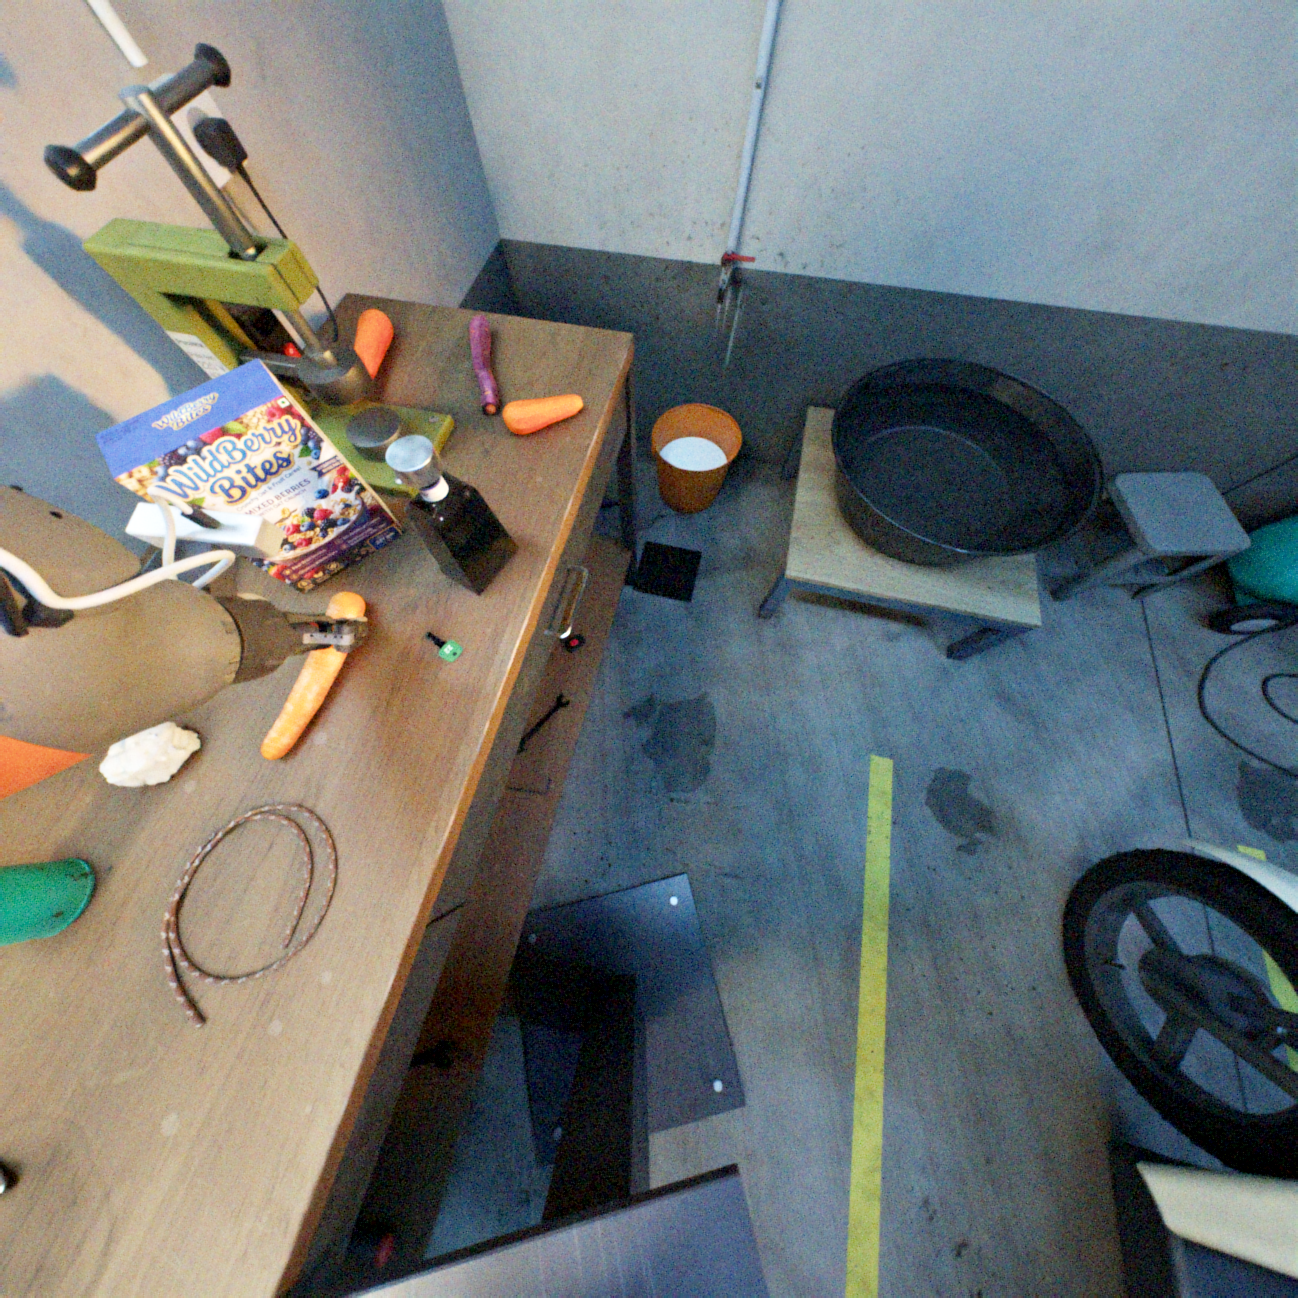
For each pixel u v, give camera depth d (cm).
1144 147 74.5
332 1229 37.5
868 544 111.7
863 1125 90.8
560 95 86.3
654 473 157.8
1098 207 82.0
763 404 137.3
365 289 77.1
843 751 119.3
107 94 43.4
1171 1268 62.7
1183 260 85.5
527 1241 30.0
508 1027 98.6
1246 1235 55.4
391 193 77.8
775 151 85.9
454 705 45.6
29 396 42.9
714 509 151.1
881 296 103.4
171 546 29.8
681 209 97.9
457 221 95.8
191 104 46.9
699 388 137.8
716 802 115.3
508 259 116.9
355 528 48.9
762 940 103.5
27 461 43.7
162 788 43.2
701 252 104.4
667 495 145.3
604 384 63.1
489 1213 87.4
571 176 97.4
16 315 41.1
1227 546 108.7
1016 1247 83.7
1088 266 89.7
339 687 46.7
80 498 48.0
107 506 50.3
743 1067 94.8
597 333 67.3
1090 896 96.9
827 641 131.6
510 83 86.5
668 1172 89.0
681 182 93.7
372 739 44.5
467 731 44.6
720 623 134.7
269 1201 31.9
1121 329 97.8
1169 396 107.4
